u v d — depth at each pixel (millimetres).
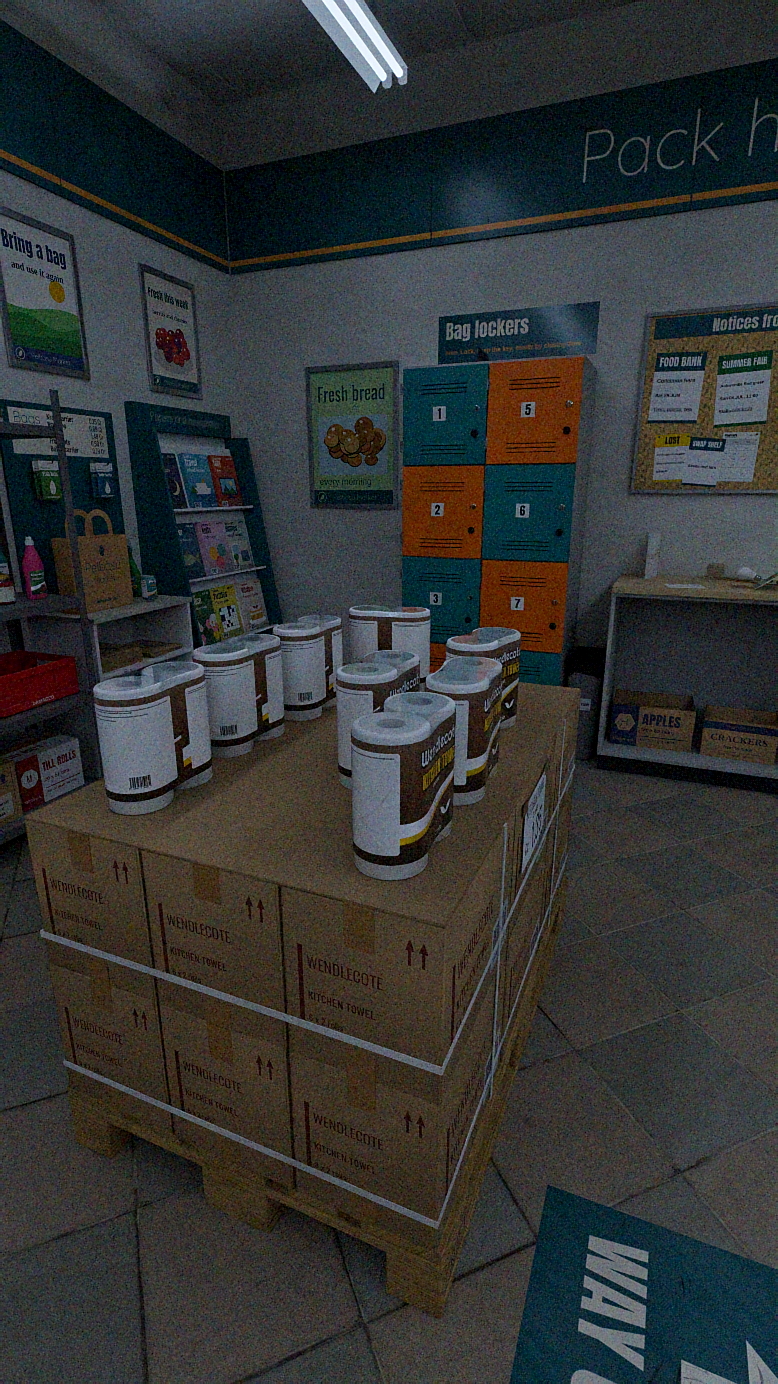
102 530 3127
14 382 2658
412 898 952
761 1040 1665
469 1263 1189
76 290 2860
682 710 3135
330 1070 1051
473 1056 1154
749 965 1926
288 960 1024
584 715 3301
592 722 3306
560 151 3023
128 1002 1212
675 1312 1117
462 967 1003
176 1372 1043
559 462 2948
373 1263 1189
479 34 2985
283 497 4024
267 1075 1113
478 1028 1166
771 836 2633
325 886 981
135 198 3092
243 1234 1236
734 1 2682
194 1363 1054
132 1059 1254
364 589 3985
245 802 1243
